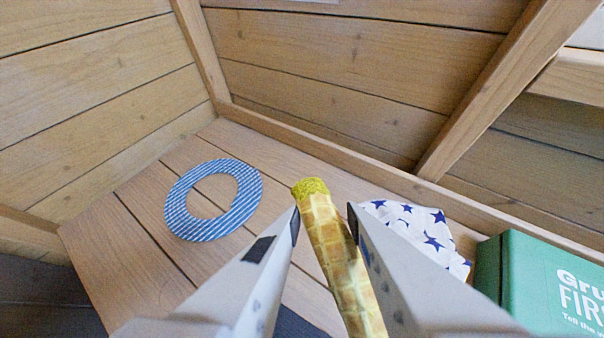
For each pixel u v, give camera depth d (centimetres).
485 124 27.7
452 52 29.3
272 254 6.9
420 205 43.5
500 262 29.5
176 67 58.6
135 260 38.8
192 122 71.8
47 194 46.0
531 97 27.2
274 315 6.5
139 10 45.6
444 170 36.8
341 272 9.6
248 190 47.8
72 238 42.7
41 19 34.6
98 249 40.7
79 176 50.1
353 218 10.2
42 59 36.7
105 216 46.1
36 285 38.0
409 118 40.7
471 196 44.0
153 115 59.2
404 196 44.4
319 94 50.5
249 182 49.7
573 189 31.4
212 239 40.5
